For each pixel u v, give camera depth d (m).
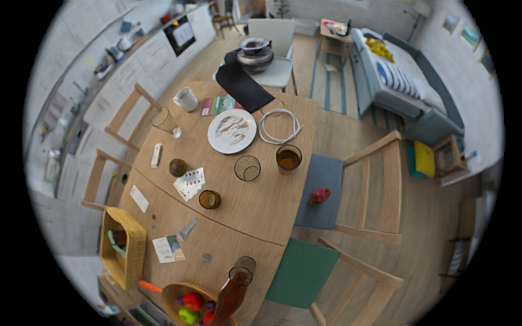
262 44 0.611
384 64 1.031
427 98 0.844
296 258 0.528
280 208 0.416
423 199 0.838
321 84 1.653
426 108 0.878
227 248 0.361
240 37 2.482
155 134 0.589
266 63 0.638
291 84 1.682
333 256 0.505
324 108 1.477
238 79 0.690
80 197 0.612
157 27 1.385
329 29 1.633
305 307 0.363
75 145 0.598
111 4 0.497
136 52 1.136
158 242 0.357
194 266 0.323
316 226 0.598
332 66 1.751
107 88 0.923
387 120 1.346
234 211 0.420
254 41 0.636
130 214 0.403
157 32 1.278
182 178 0.475
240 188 0.455
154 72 1.556
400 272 0.524
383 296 0.144
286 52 0.977
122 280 0.178
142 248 0.319
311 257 0.521
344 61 1.763
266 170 0.477
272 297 0.420
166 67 1.736
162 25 1.354
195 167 0.499
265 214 0.410
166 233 0.379
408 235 0.714
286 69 0.729
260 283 0.296
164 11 1.522
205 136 0.557
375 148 0.488
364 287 0.577
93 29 0.477
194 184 0.464
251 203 0.430
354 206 0.995
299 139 0.520
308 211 0.640
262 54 0.620
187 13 1.571
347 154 1.222
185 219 0.408
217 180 0.472
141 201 0.435
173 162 0.423
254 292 0.278
